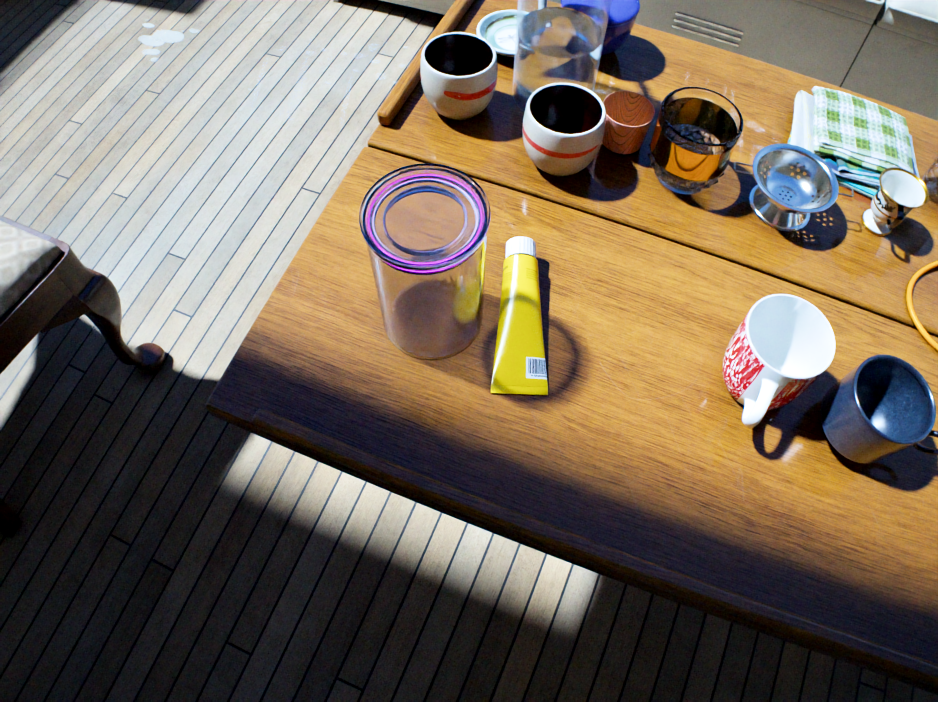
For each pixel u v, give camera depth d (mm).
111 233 1672
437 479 629
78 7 2158
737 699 1151
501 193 780
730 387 643
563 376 674
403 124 835
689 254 738
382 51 1982
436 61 825
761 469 625
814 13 1532
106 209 1711
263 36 2033
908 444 551
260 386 675
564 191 781
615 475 627
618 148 796
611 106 801
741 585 576
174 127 1848
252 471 1374
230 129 1836
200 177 1754
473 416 657
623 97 794
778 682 1162
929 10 1397
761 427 644
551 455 637
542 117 792
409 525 1320
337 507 1338
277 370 683
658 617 1228
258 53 1993
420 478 609
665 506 612
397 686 1178
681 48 907
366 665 1196
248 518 1327
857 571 577
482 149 813
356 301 718
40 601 1242
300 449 648
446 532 1313
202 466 1379
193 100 1899
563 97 772
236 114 1865
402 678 1184
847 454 602
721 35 1692
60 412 1437
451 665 1195
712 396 661
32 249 1075
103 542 1301
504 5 952
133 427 1420
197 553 1293
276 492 1353
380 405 664
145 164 1783
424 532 1314
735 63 894
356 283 728
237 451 1394
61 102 1921
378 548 1299
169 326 1538
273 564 1284
